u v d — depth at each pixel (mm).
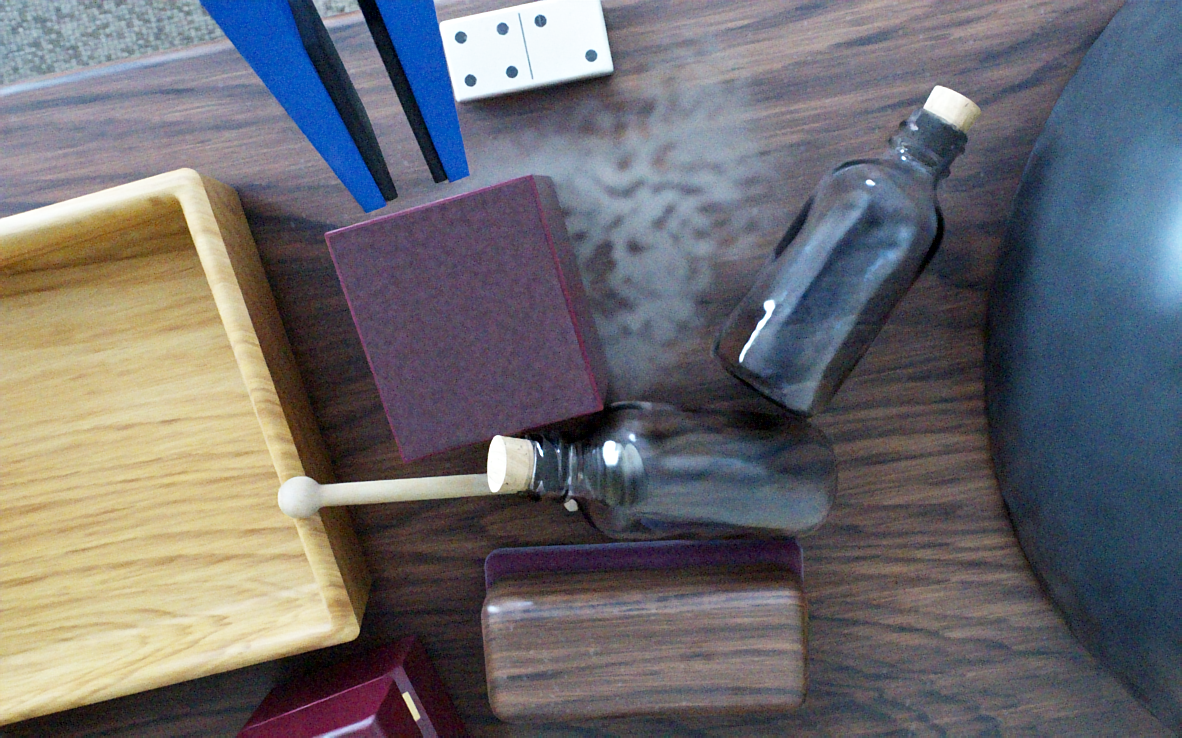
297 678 336
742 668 288
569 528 323
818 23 289
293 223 304
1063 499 268
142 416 310
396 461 319
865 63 291
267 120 298
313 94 116
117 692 299
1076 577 277
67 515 317
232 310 275
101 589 322
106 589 322
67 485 315
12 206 305
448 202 248
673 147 297
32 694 303
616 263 305
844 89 293
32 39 1066
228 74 296
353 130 125
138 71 296
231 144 300
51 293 302
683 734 337
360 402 316
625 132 297
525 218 248
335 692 308
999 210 299
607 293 307
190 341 304
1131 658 274
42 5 1058
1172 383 229
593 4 281
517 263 251
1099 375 246
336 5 1052
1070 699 332
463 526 323
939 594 325
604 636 287
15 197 304
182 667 297
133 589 322
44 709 301
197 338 304
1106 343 244
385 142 299
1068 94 282
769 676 289
